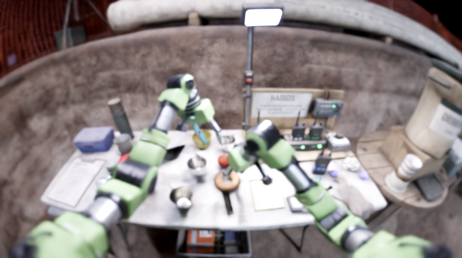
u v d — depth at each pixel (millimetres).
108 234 220
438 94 471
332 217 360
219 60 1365
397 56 1304
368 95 1506
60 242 127
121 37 1236
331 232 327
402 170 600
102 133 853
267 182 451
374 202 563
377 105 1561
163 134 437
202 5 1343
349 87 1478
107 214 240
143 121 1558
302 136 820
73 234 151
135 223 538
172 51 1313
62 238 135
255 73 1430
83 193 607
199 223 546
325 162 668
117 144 803
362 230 263
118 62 1342
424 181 613
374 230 981
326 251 962
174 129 1550
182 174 742
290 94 877
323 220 367
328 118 930
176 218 559
